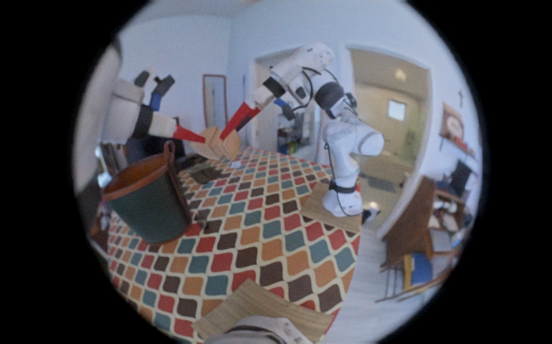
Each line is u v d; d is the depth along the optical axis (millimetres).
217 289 180
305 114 3606
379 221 1207
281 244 363
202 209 490
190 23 483
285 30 745
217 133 324
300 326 82
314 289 198
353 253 286
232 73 1368
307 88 302
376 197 1693
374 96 2153
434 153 392
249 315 115
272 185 703
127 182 232
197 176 745
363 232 1126
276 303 159
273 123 2834
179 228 316
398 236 616
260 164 961
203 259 267
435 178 408
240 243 358
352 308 308
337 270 243
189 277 184
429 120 371
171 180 299
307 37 697
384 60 803
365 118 2558
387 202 1511
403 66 632
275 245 360
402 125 1909
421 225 351
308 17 545
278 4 533
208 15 564
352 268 234
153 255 183
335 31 530
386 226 881
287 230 421
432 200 315
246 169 882
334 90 255
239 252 323
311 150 3985
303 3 430
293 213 504
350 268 236
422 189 493
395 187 1850
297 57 204
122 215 117
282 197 606
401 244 500
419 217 419
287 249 344
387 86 1732
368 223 1236
